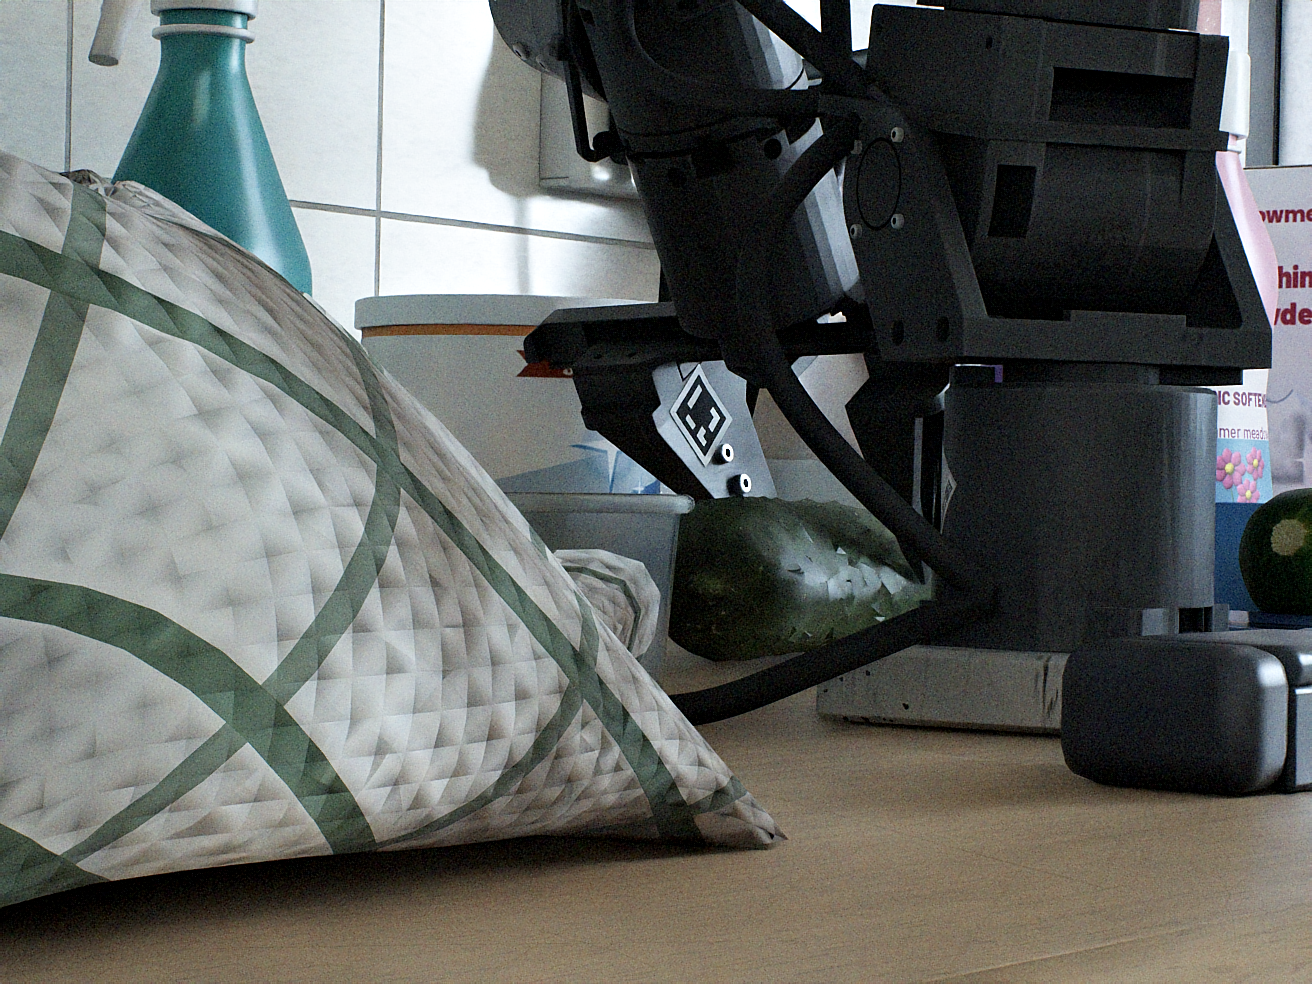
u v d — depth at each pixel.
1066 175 0.690
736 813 0.439
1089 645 0.558
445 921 0.368
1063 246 0.694
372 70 1.146
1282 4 2.064
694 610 0.872
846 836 0.467
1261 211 1.531
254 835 0.350
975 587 0.660
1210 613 0.698
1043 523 0.675
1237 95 1.430
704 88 0.783
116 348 0.347
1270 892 0.411
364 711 0.354
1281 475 1.523
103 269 0.353
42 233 0.351
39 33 1.022
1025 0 0.684
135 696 0.333
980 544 0.685
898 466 0.909
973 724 0.669
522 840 0.453
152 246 0.365
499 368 1.019
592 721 0.400
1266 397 1.528
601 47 0.882
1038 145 0.685
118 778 0.330
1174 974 0.356
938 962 0.344
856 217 0.714
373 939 0.352
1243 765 0.537
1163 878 0.424
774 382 0.665
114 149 1.048
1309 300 1.516
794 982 0.328
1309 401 1.515
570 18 0.894
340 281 1.134
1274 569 1.032
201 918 0.366
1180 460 0.679
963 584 0.660
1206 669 0.540
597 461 1.029
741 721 0.691
